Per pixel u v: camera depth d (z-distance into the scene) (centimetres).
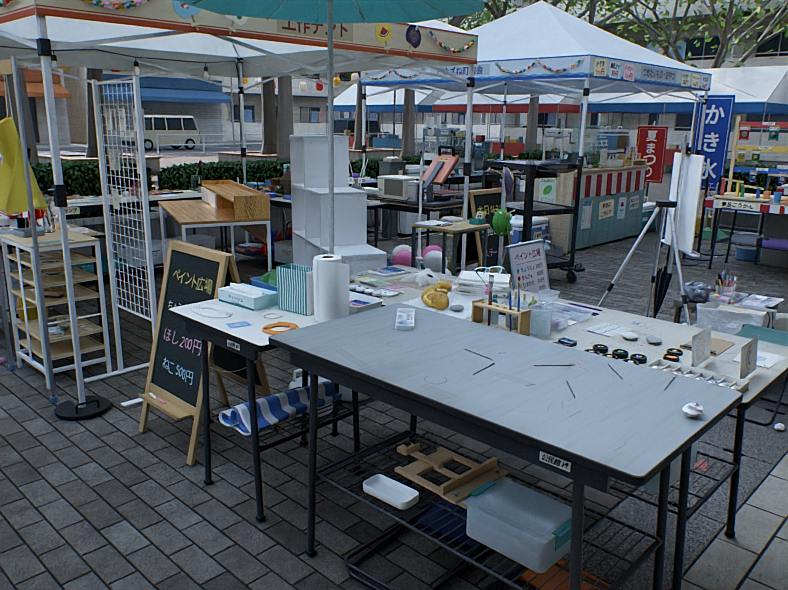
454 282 277.8
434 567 216.8
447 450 228.4
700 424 151.1
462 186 1030.4
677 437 144.7
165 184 710.6
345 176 433.0
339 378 190.7
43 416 321.4
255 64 668.3
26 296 361.5
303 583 208.4
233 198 449.3
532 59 650.7
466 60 482.2
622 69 656.8
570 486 266.2
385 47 423.2
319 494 258.6
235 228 752.7
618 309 521.7
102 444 294.8
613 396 165.9
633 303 539.8
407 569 215.6
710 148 873.0
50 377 333.8
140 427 306.3
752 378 190.1
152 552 222.2
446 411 159.8
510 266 454.0
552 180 737.7
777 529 240.4
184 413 279.8
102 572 212.0
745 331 342.8
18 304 401.2
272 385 362.9
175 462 280.4
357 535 232.9
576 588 148.8
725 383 181.8
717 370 195.9
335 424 303.5
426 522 237.2
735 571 216.9
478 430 157.8
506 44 727.8
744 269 674.0
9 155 332.2
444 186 951.1
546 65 641.5
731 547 229.2
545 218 740.9
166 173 703.2
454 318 229.8
